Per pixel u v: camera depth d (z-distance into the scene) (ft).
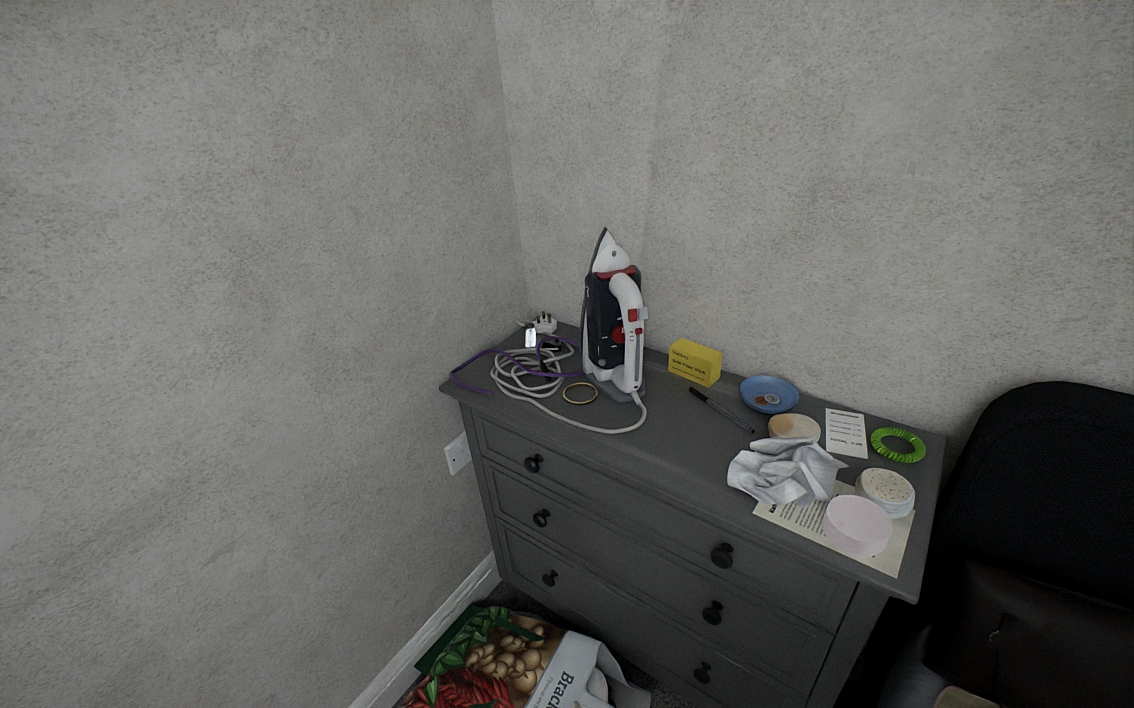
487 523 4.223
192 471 2.443
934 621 3.005
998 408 2.350
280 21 2.207
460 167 3.224
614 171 3.142
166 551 2.451
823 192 2.529
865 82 2.223
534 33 3.001
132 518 2.293
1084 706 2.246
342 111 2.530
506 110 3.383
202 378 2.362
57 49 1.710
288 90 2.309
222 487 2.582
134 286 2.060
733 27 2.407
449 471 3.988
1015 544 2.503
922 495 2.419
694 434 2.868
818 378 3.032
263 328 2.521
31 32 1.655
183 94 2.012
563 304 3.963
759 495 2.483
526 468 3.213
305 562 3.128
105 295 1.995
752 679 3.094
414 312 3.257
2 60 1.623
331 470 3.089
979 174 2.153
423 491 3.811
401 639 4.103
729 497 2.496
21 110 1.685
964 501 2.545
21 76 1.664
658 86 2.739
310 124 2.426
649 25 2.616
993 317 2.374
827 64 2.269
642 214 3.175
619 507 3.017
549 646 3.826
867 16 2.113
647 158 2.976
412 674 4.275
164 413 2.277
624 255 2.937
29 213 1.766
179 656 2.653
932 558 2.804
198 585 2.626
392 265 3.023
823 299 2.787
